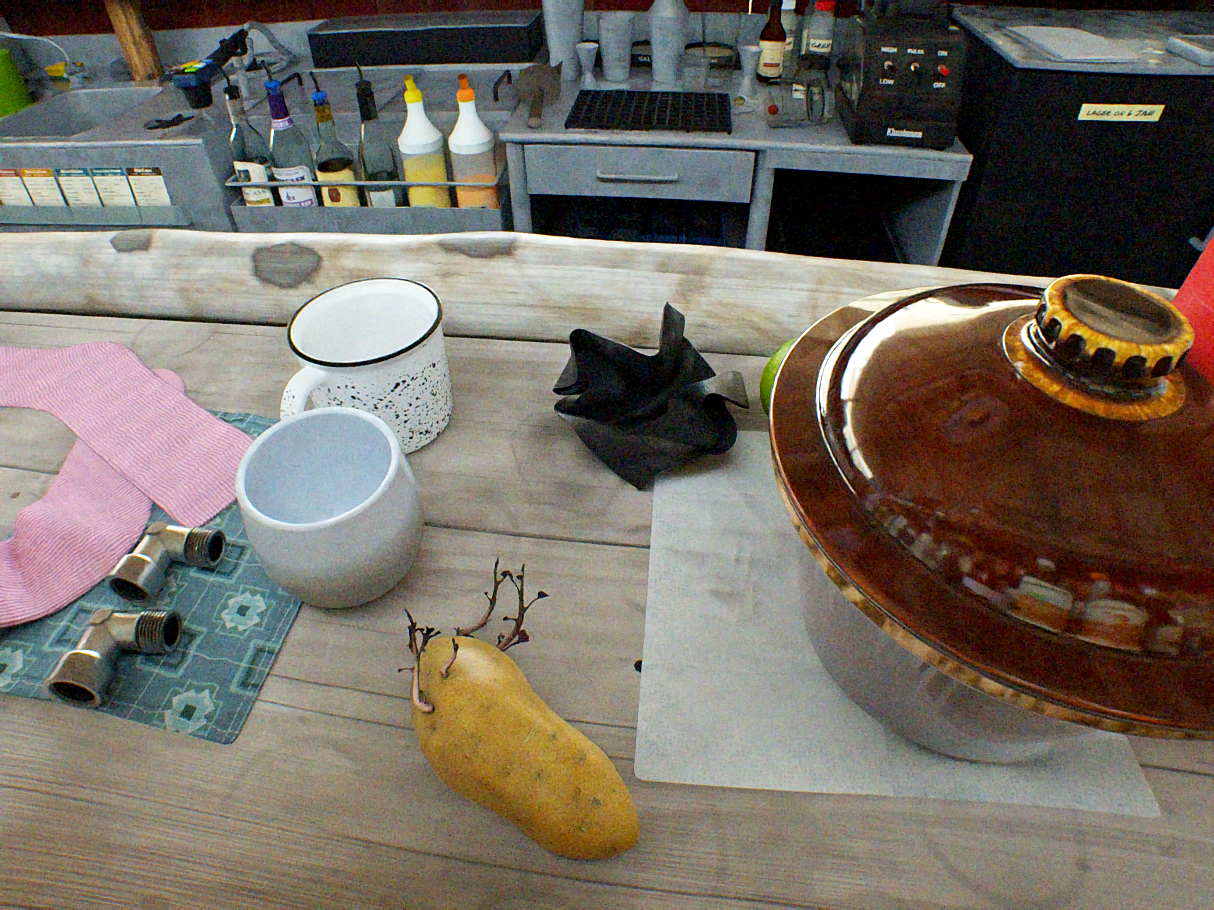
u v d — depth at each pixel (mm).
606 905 239
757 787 269
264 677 310
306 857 252
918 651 197
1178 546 175
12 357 509
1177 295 350
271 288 510
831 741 281
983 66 1170
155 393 465
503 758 240
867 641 237
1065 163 1125
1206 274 326
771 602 336
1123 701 168
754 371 475
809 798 265
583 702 302
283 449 338
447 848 255
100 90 1693
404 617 337
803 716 291
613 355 411
